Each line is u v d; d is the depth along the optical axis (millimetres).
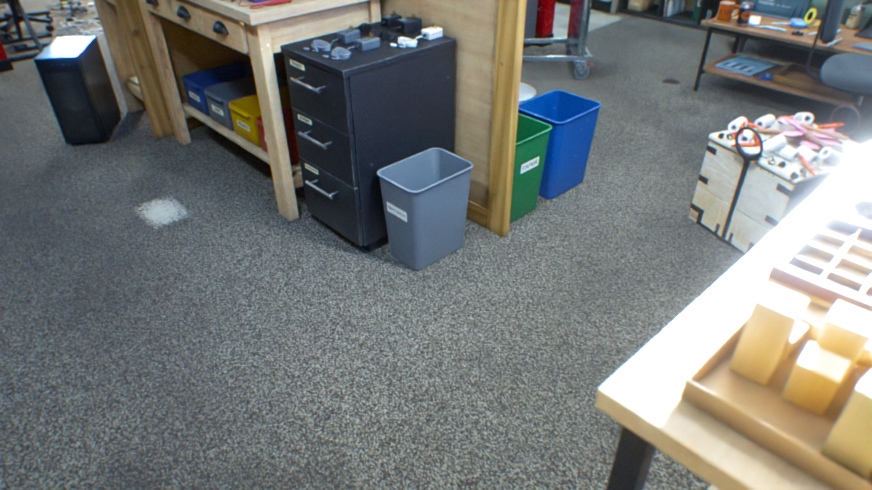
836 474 584
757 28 3448
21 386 1848
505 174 2329
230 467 1614
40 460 1634
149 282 2260
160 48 2925
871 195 1055
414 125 2267
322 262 2358
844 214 946
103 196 2778
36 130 3372
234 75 3242
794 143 2312
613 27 4977
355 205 2242
